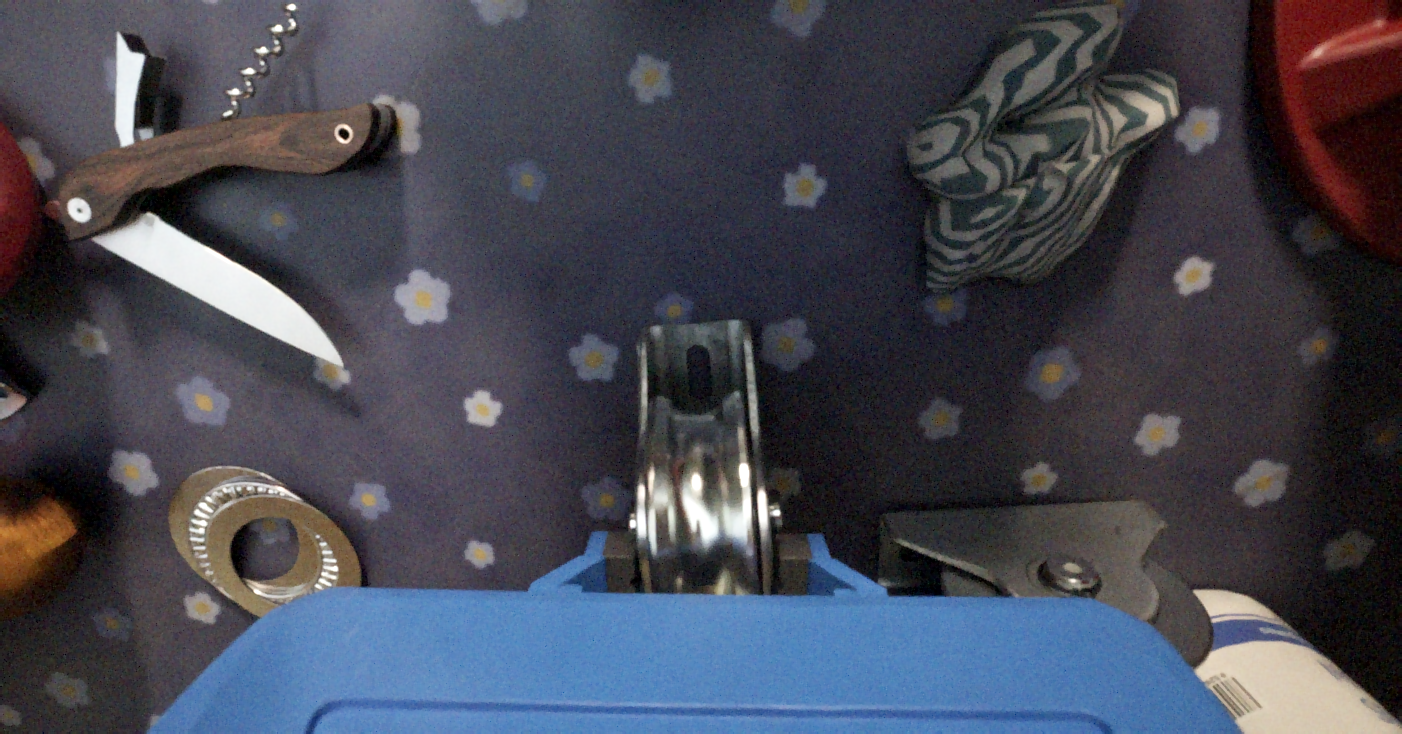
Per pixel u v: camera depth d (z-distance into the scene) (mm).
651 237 237
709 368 253
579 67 218
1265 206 227
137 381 262
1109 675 133
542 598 159
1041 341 246
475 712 128
